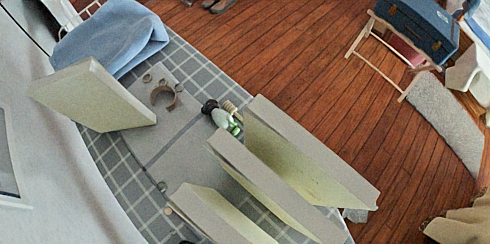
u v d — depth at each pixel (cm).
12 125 27.2
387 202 108.0
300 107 137.4
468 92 119.1
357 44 158.4
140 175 37.7
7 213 15.3
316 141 17.5
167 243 32.5
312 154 17.1
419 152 118.5
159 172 37.6
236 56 156.5
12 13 48.9
